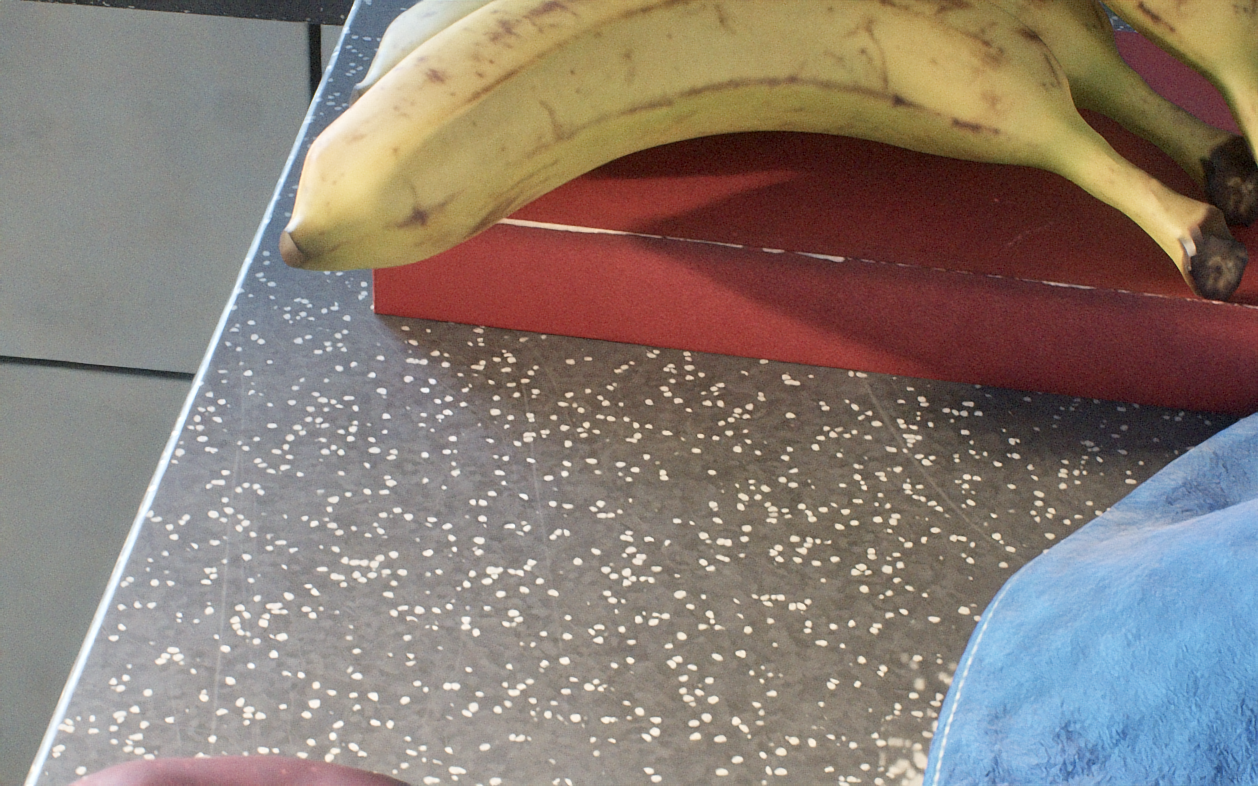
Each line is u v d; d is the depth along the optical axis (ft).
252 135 2.718
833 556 1.707
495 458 1.775
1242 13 1.845
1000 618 1.610
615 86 1.749
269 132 2.714
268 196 2.756
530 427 1.803
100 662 1.606
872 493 1.759
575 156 1.749
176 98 2.704
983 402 1.842
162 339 2.869
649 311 1.863
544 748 1.561
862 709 1.595
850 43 1.798
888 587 1.684
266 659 1.613
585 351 1.874
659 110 1.770
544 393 1.834
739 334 1.862
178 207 2.775
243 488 1.742
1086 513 1.749
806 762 1.558
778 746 1.568
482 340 1.881
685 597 1.671
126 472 2.973
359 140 1.686
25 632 3.119
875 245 1.832
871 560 1.705
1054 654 1.567
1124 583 1.579
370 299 1.916
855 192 1.885
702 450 1.789
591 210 1.855
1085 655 1.557
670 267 1.841
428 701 1.589
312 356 1.859
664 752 1.561
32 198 2.789
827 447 1.796
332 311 1.903
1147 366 1.824
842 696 1.604
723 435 1.803
